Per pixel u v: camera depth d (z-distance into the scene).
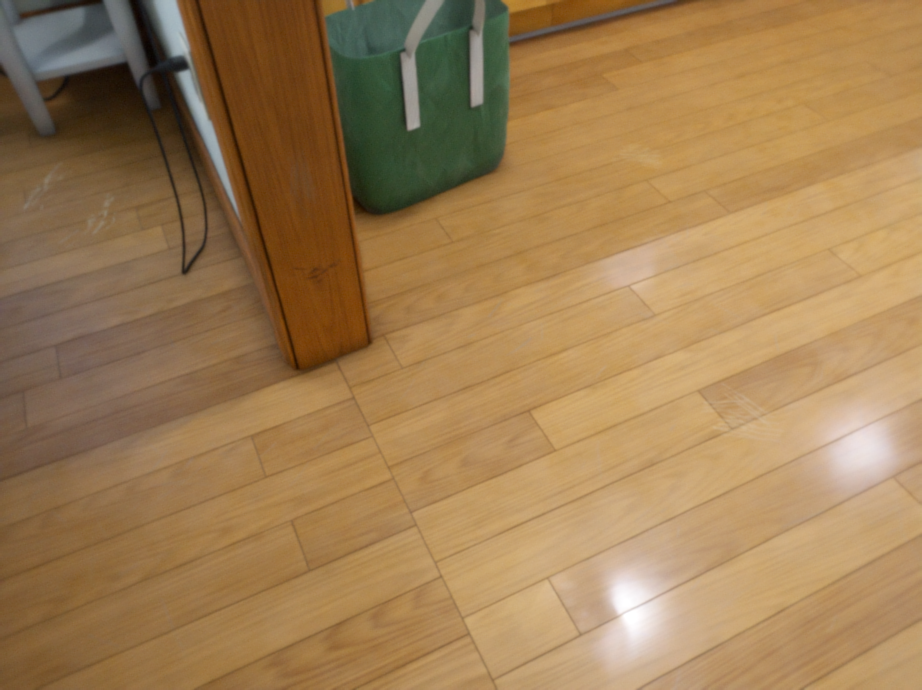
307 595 0.960
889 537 0.997
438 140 1.418
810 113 1.700
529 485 1.062
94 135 1.701
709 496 1.044
